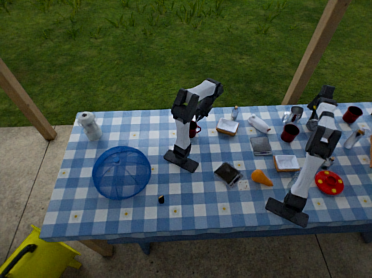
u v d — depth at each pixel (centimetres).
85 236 107.9
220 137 141.7
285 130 142.0
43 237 106.5
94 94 276.1
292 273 164.6
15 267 130.5
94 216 112.3
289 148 137.3
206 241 176.7
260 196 119.3
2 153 221.9
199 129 145.2
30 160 217.6
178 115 100.5
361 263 168.9
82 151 134.6
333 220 112.4
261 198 118.6
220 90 123.6
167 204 116.2
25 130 238.8
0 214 187.2
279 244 176.0
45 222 110.3
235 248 174.0
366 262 169.3
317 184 121.4
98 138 139.3
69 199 117.2
